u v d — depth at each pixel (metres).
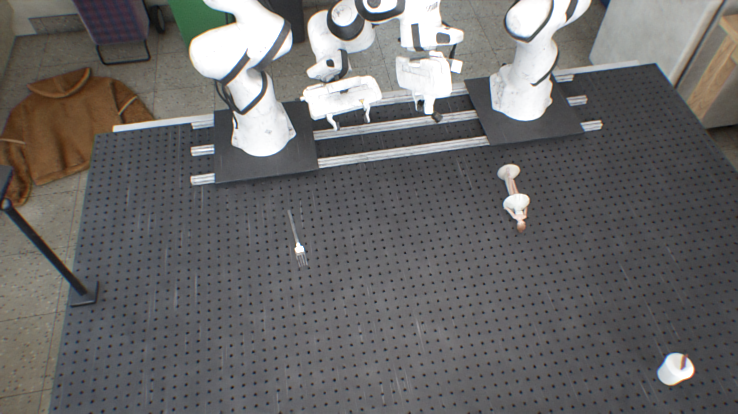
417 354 1.294
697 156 1.654
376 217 1.530
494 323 1.339
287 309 1.363
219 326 1.337
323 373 1.268
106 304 1.373
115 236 1.492
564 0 1.435
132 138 1.710
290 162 1.611
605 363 1.280
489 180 1.603
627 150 1.669
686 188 1.583
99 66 2.988
